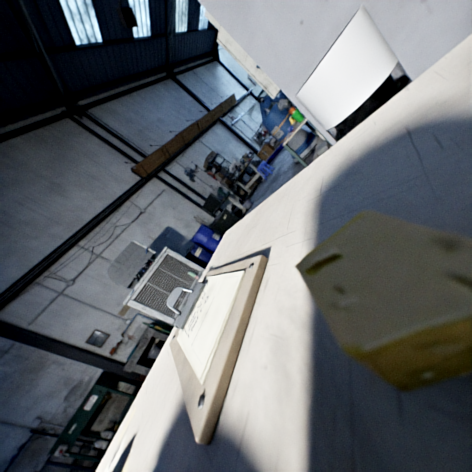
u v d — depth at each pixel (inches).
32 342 108.61
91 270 140.28
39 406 104.94
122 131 198.37
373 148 5.20
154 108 235.22
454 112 3.56
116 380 125.60
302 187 8.14
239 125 329.09
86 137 175.31
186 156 234.40
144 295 97.14
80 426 97.45
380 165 4.51
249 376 4.11
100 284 140.09
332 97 20.04
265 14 36.56
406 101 5.17
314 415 2.58
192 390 5.12
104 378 115.85
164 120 236.85
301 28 36.17
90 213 153.86
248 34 39.98
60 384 111.95
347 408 2.32
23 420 100.48
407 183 3.53
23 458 96.31
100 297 137.25
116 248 154.65
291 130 61.54
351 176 5.32
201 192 225.93
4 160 136.60
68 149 162.92
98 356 122.77
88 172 164.80
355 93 18.99
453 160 3.02
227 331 5.39
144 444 6.57
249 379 4.05
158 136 222.10
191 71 310.52
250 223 12.49
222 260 13.15
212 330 6.12
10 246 122.01
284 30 37.32
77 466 93.03
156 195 192.16
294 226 6.56
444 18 29.21
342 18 33.19
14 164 138.88
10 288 112.44
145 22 202.67
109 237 154.87
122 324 138.35
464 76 3.89
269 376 3.64
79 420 98.01
